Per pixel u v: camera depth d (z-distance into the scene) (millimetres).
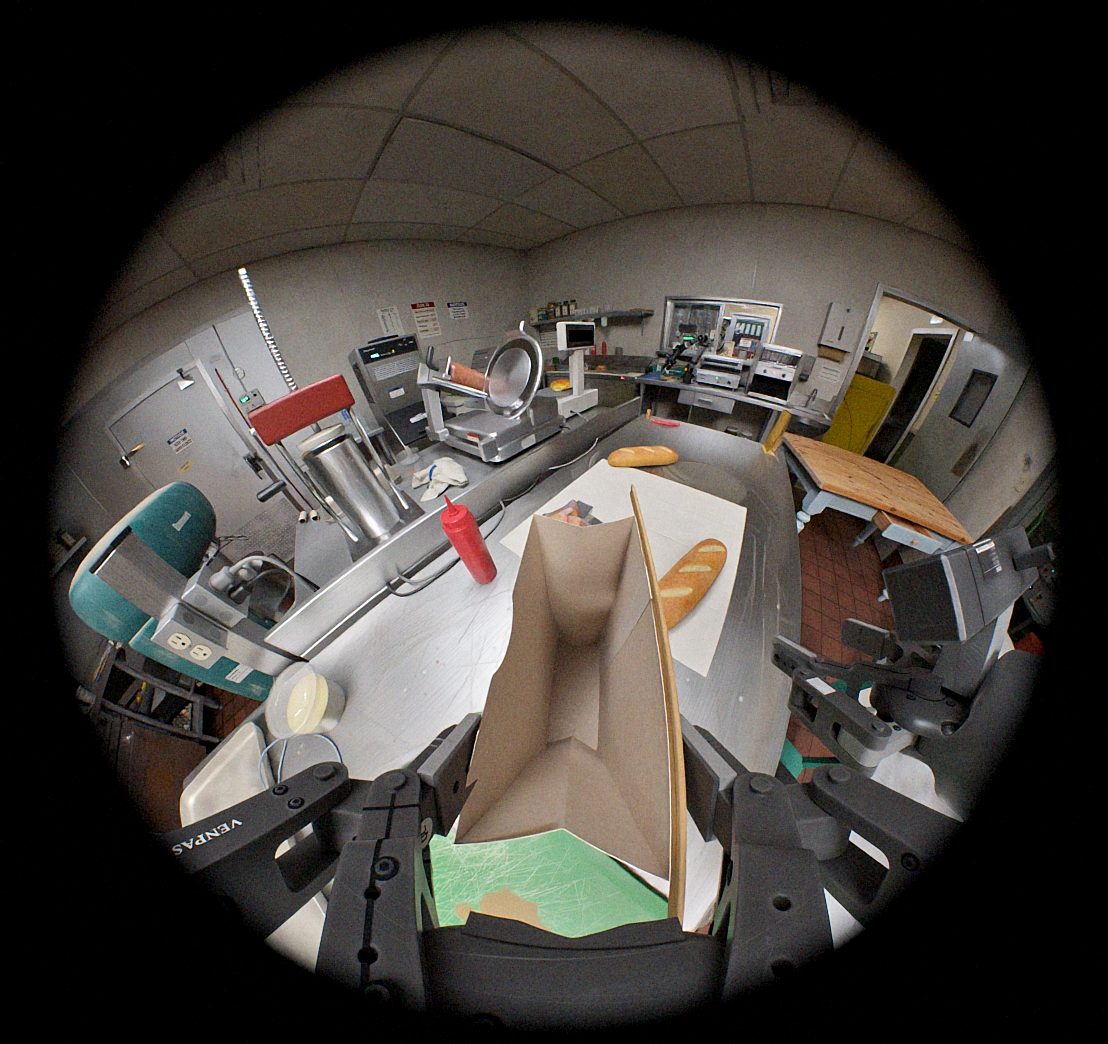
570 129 407
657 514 526
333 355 1428
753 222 847
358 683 286
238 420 1029
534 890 103
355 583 373
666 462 679
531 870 120
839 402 1250
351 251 1041
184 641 117
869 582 1020
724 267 1247
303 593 425
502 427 720
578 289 2182
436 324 1979
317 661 307
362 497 463
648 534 481
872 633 86
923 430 764
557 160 652
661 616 80
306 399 305
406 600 406
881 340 1324
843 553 1248
